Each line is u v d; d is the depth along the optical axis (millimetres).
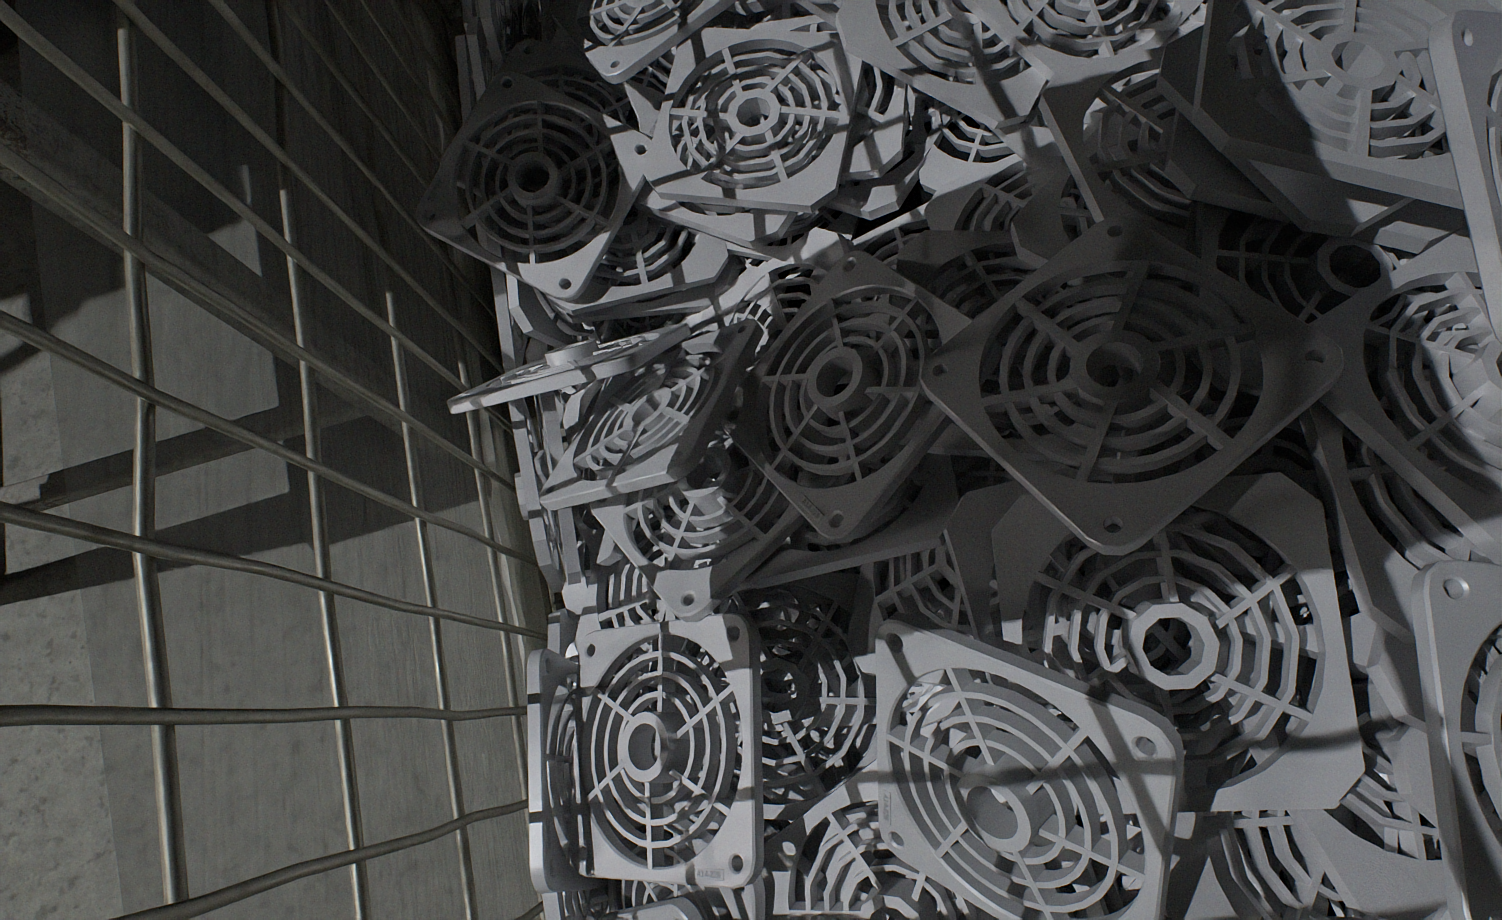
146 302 286
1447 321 312
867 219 497
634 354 431
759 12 558
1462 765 242
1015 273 391
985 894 321
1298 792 283
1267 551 310
